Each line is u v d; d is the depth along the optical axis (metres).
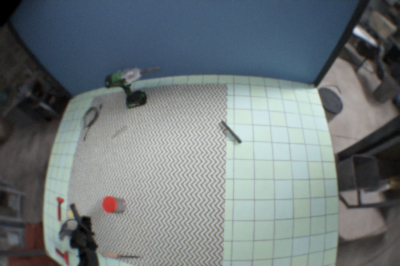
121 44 0.574
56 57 0.464
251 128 0.762
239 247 0.607
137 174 0.696
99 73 0.735
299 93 0.835
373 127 1.668
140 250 0.592
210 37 0.609
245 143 0.740
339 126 1.648
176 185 0.683
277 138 0.748
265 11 0.451
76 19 0.312
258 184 0.685
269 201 0.663
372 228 1.264
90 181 0.681
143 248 0.596
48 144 1.607
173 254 0.594
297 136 0.752
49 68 0.510
